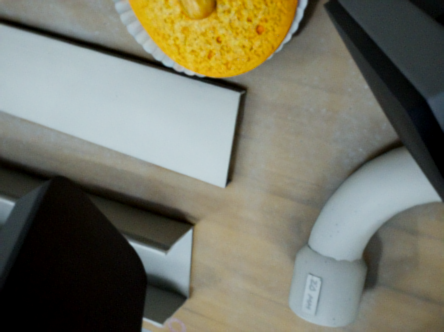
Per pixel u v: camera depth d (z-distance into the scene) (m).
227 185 0.248
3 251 0.071
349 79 0.214
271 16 0.200
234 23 0.203
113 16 0.246
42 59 0.262
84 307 0.073
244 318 0.273
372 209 0.206
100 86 0.254
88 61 0.252
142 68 0.242
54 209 0.079
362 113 0.216
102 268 0.082
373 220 0.209
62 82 0.262
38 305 0.066
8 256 0.068
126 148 0.259
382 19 0.059
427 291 0.229
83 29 0.255
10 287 0.063
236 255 0.262
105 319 0.076
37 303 0.066
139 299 0.086
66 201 0.083
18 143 0.295
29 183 0.291
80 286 0.075
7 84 0.276
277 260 0.254
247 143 0.240
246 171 0.245
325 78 0.217
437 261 0.223
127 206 0.278
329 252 0.216
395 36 0.054
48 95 0.268
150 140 0.252
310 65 0.218
